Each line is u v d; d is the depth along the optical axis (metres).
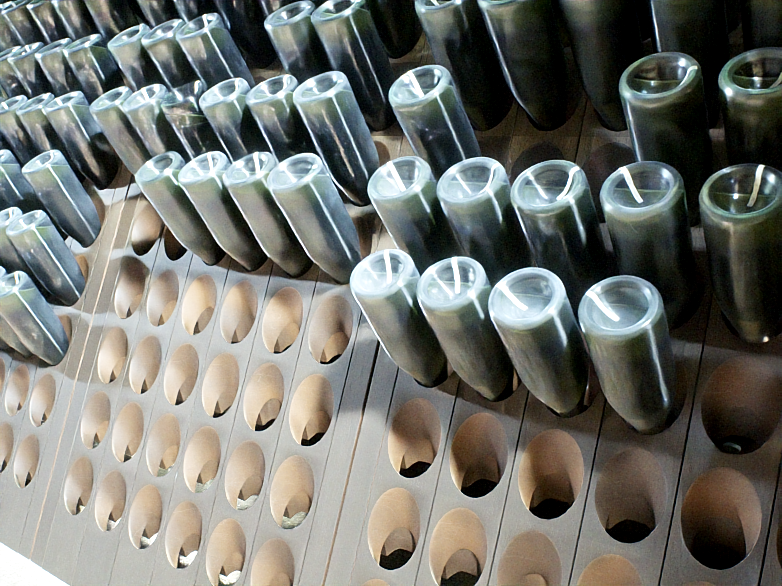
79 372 1.554
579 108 1.073
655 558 0.883
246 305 1.368
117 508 1.455
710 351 0.904
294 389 1.235
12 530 1.560
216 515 1.264
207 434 1.328
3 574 1.449
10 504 1.584
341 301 1.232
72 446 1.512
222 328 1.362
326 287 1.248
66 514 1.476
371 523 1.105
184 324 1.419
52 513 1.500
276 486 1.219
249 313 1.369
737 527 0.873
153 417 1.402
